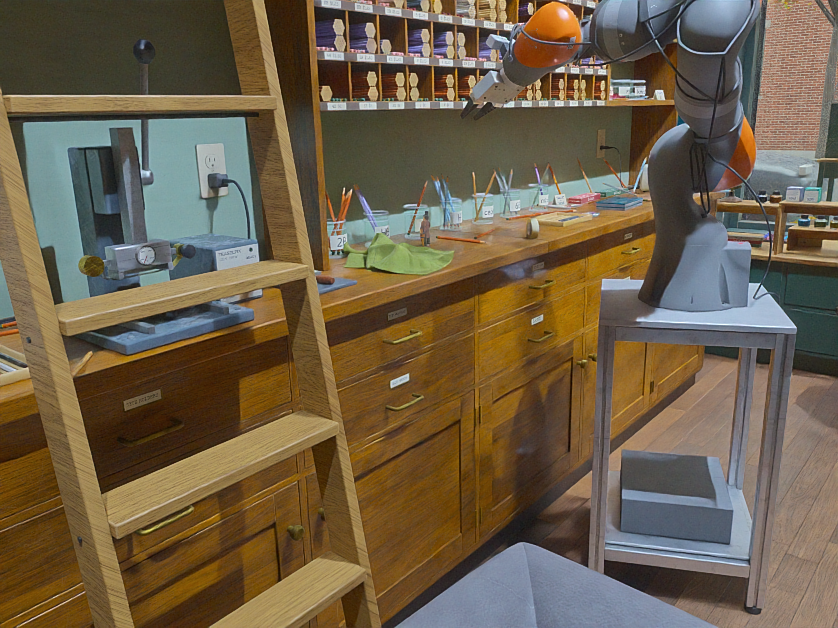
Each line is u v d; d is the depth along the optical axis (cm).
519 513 213.5
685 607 185.6
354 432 150.9
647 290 183.9
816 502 233.0
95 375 101.6
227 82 160.2
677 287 177.0
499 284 185.8
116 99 88.1
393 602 171.0
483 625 77.3
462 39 190.8
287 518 139.6
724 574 181.6
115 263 117.9
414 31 179.7
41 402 87.2
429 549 180.7
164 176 151.9
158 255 123.1
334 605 154.4
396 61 171.7
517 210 238.9
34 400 95.5
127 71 142.3
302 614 108.5
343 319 143.2
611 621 76.6
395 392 159.5
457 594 80.0
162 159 150.9
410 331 160.0
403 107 176.0
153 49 116.8
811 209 333.9
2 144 79.6
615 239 236.4
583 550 210.8
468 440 185.7
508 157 251.9
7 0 124.1
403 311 157.2
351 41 167.2
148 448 113.5
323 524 147.8
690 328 167.3
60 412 84.2
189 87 153.2
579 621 78.0
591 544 188.5
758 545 177.1
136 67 143.6
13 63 126.3
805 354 343.6
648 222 255.6
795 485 243.7
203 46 154.3
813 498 235.4
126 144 116.6
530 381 207.9
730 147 163.9
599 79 259.0
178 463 102.4
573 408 231.2
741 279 177.3
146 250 120.5
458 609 78.1
